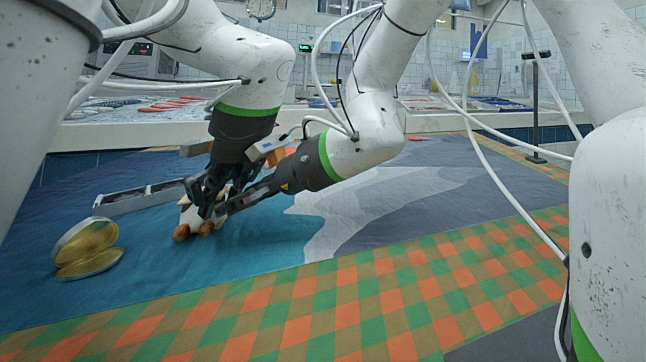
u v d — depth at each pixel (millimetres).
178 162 761
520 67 4293
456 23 5255
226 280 331
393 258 384
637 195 126
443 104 1848
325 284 331
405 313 294
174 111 1229
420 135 1255
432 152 961
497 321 288
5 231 64
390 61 418
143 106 1276
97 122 916
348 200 560
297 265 362
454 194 608
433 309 300
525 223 493
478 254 399
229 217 477
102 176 642
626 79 270
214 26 382
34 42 61
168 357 240
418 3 349
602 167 146
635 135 138
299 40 4042
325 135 396
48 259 357
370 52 422
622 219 132
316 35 4148
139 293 307
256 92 379
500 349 220
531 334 234
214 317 281
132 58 2948
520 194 620
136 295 304
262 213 495
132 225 442
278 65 392
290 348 252
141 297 302
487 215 516
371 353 249
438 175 727
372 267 364
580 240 161
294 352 248
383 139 372
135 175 655
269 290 319
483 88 2425
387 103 428
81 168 897
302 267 359
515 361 211
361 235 436
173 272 341
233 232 432
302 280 336
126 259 362
